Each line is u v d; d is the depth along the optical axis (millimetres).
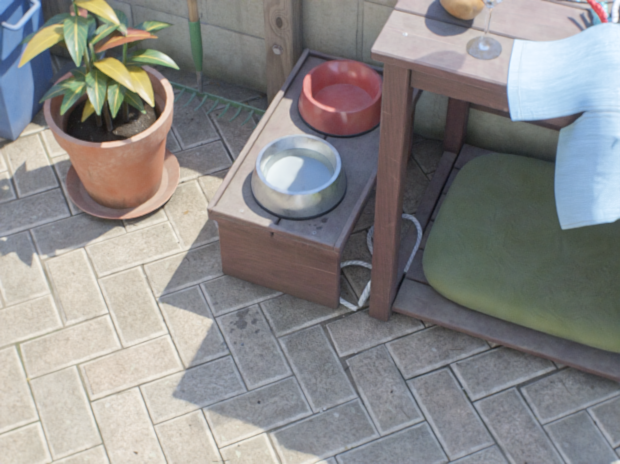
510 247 2353
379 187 2057
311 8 2565
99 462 2145
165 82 2469
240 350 2312
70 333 2342
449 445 2167
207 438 2179
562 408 2220
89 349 2316
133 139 2352
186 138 2720
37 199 2590
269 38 2584
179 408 2222
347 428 2191
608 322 2221
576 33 1823
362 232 2525
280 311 2378
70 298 2402
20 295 2408
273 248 2303
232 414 2212
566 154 1759
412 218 2497
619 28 1738
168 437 2179
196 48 2581
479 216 2406
